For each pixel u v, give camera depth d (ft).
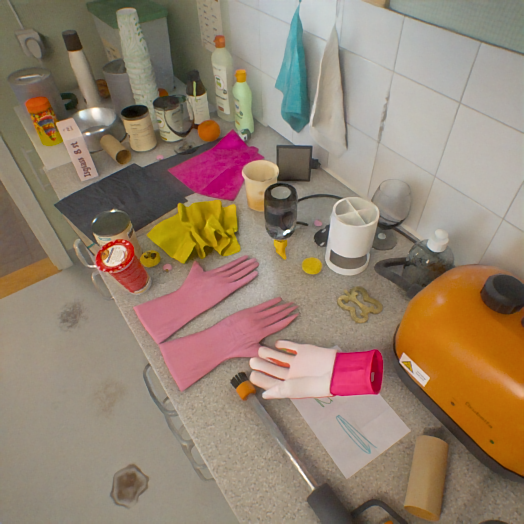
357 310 2.501
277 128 3.824
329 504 1.706
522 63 1.842
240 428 2.044
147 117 3.512
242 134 3.698
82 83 4.280
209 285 2.560
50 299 6.321
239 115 3.757
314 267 2.645
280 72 3.171
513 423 1.583
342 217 2.446
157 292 2.627
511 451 1.653
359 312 2.491
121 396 5.254
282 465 1.925
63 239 6.404
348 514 1.696
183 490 4.512
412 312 1.948
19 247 7.096
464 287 1.842
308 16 2.822
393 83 2.488
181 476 4.609
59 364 5.573
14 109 4.676
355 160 3.107
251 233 2.972
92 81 4.308
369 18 2.411
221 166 3.509
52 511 4.398
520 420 1.560
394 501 1.813
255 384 2.123
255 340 2.313
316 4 2.708
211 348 2.302
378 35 2.415
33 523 4.338
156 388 5.317
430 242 2.266
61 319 6.068
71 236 6.456
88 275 6.631
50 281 6.564
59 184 3.413
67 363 5.582
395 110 2.572
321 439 2.000
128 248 2.360
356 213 2.442
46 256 6.936
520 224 2.209
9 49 4.510
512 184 2.143
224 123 4.006
